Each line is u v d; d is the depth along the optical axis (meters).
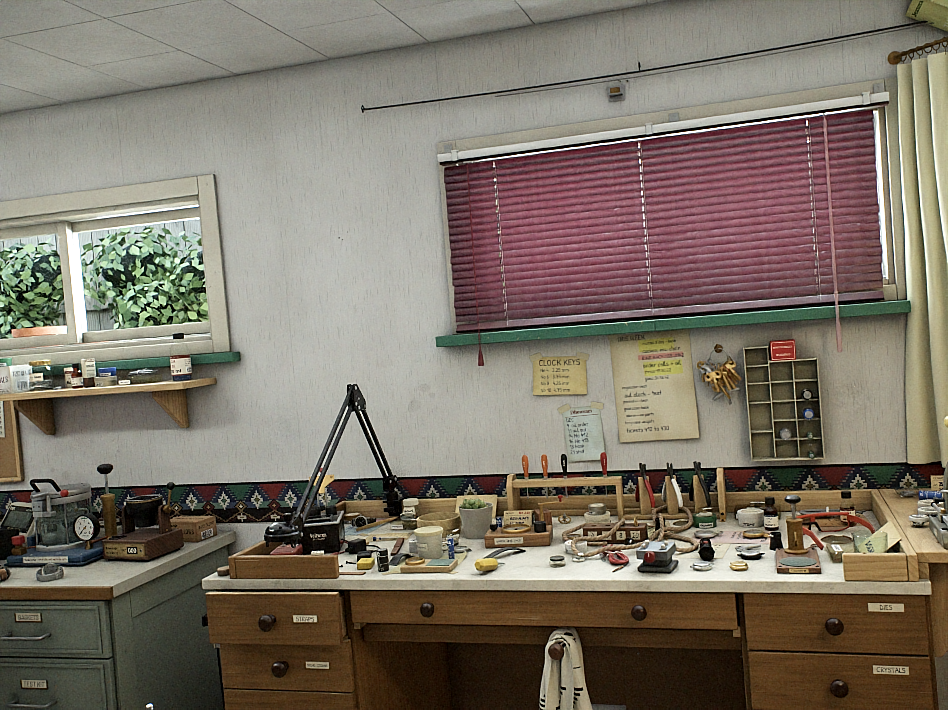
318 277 2.857
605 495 2.617
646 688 2.625
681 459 2.579
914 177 2.334
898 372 2.412
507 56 2.653
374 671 2.286
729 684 2.560
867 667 1.860
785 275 2.432
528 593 2.050
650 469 2.605
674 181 2.497
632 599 1.986
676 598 1.959
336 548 2.425
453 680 2.788
